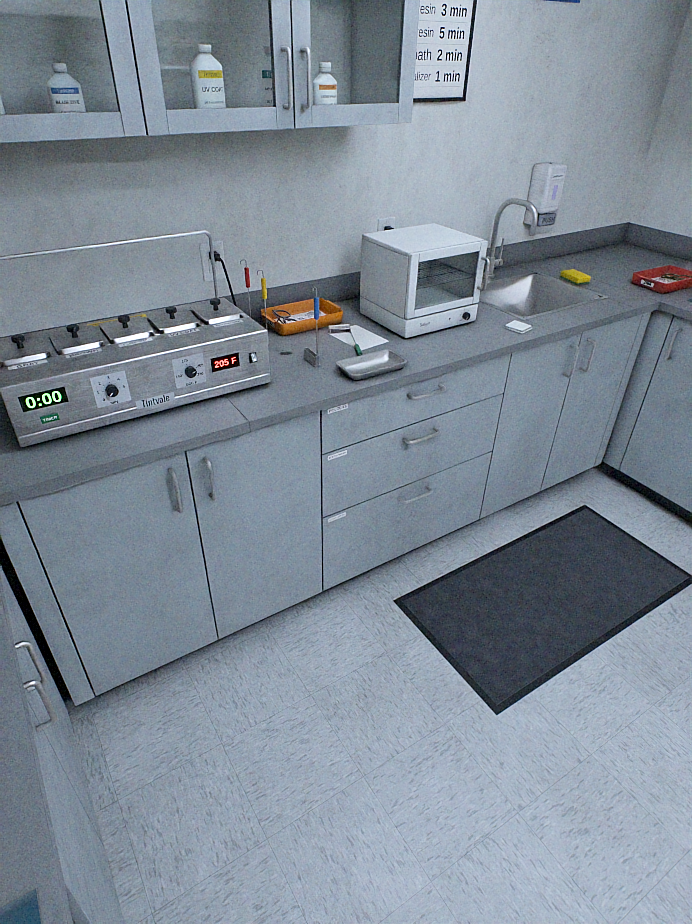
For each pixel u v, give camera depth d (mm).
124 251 1753
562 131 2441
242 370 1601
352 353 1865
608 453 2755
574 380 2290
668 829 1560
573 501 2702
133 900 1412
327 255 2133
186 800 1602
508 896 1430
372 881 1452
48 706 1019
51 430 1398
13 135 1224
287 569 1925
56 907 653
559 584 2270
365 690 1886
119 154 1620
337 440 1751
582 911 1407
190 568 1689
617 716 1825
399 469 1980
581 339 2176
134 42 1256
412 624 2107
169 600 1708
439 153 2173
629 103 2568
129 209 1703
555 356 2140
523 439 2304
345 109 1576
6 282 1628
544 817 1580
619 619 2133
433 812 1586
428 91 2018
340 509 1918
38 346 1441
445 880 1456
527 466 2424
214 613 1841
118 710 1817
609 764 1701
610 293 2374
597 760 1710
